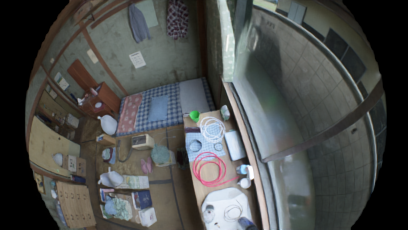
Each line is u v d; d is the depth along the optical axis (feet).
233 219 2.056
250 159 2.356
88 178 4.361
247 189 2.496
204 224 2.112
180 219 3.904
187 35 4.497
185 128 3.085
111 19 2.278
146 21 3.225
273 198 1.847
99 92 4.602
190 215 4.015
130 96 6.723
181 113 5.973
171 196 4.438
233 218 2.069
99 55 3.497
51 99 2.722
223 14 1.448
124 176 4.137
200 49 5.367
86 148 5.372
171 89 6.752
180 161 4.762
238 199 2.309
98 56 3.507
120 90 6.317
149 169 4.862
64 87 3.277
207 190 2.547
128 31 3.289
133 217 3.058
